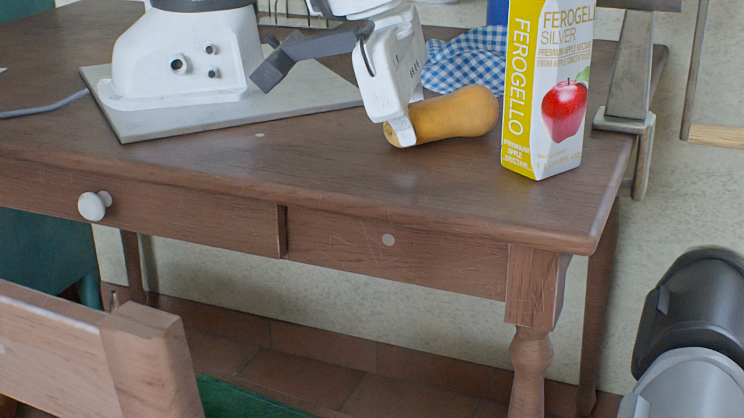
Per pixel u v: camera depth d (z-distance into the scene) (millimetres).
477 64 1155
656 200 1460
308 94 1106
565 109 848
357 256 918
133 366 410
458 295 1685
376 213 839
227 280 1898
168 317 411
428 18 1484
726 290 1309
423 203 829
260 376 1835
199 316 1964
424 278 897
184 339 417
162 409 416
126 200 985
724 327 1206
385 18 949
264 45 1327
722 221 1431
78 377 445
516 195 843
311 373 1842
